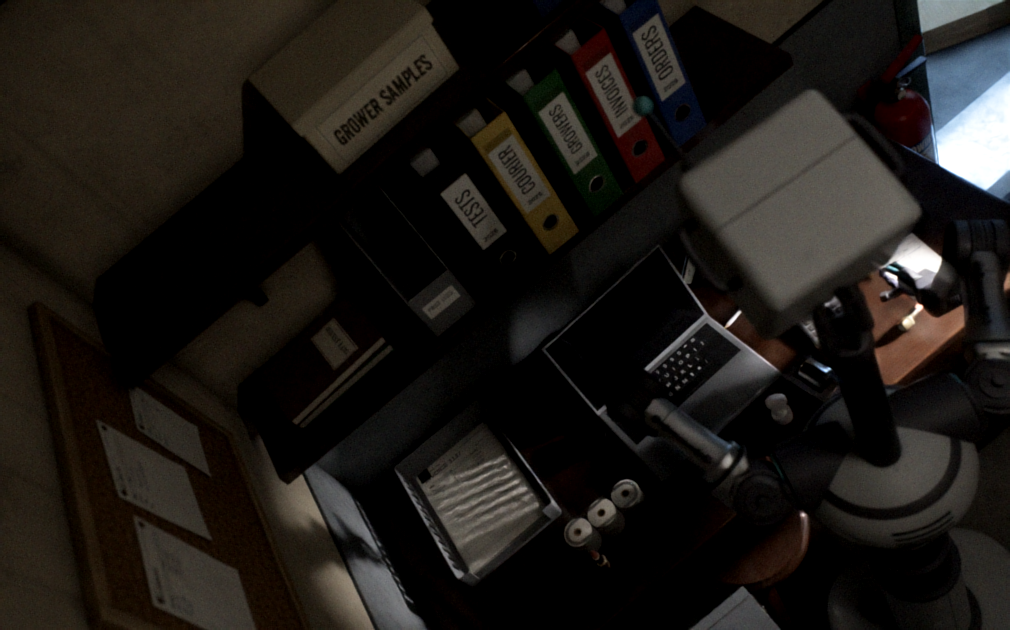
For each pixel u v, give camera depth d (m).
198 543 1.252
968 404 1.287
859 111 2.262
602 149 1.670
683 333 1.989
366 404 1.641
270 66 1.437
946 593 1.636
